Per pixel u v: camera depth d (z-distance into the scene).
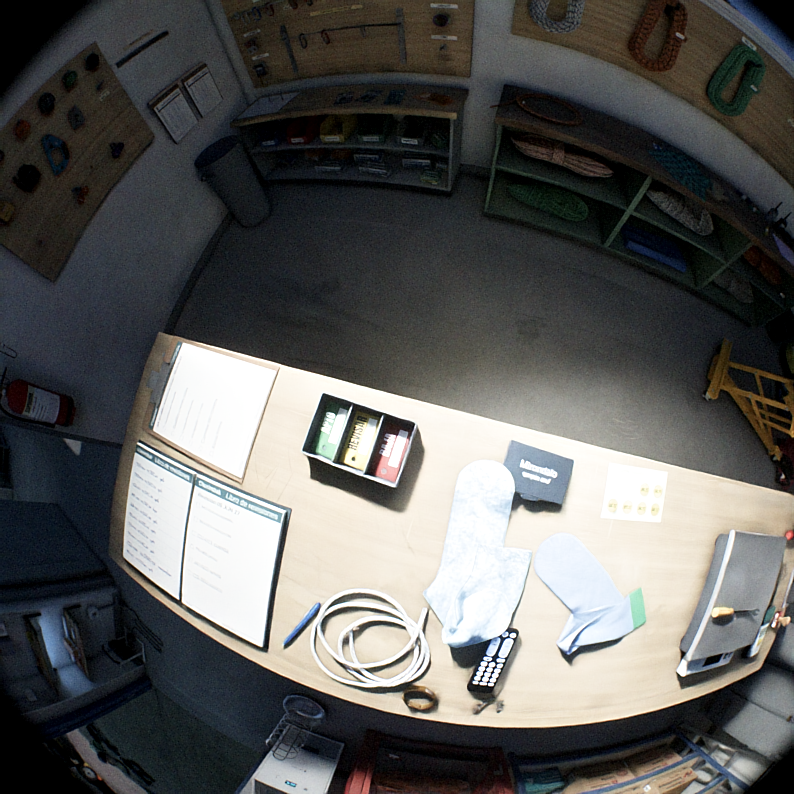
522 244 1.658
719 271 1.228
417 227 1.706
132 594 1.224
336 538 0.495
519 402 1.447
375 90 1.199
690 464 1.324
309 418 0.545
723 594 0.354
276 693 1.106
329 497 0.511
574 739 0.941
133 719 0.852
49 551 0.877
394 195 1.781
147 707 0.944
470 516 0.491
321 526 0.500
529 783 0.701
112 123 0.573
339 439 0.510
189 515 0.502
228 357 0.575
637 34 0.462
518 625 0.445
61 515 1.294
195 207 1.445
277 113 1.201
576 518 0.486
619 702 0.369
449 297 1.586
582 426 1.408
